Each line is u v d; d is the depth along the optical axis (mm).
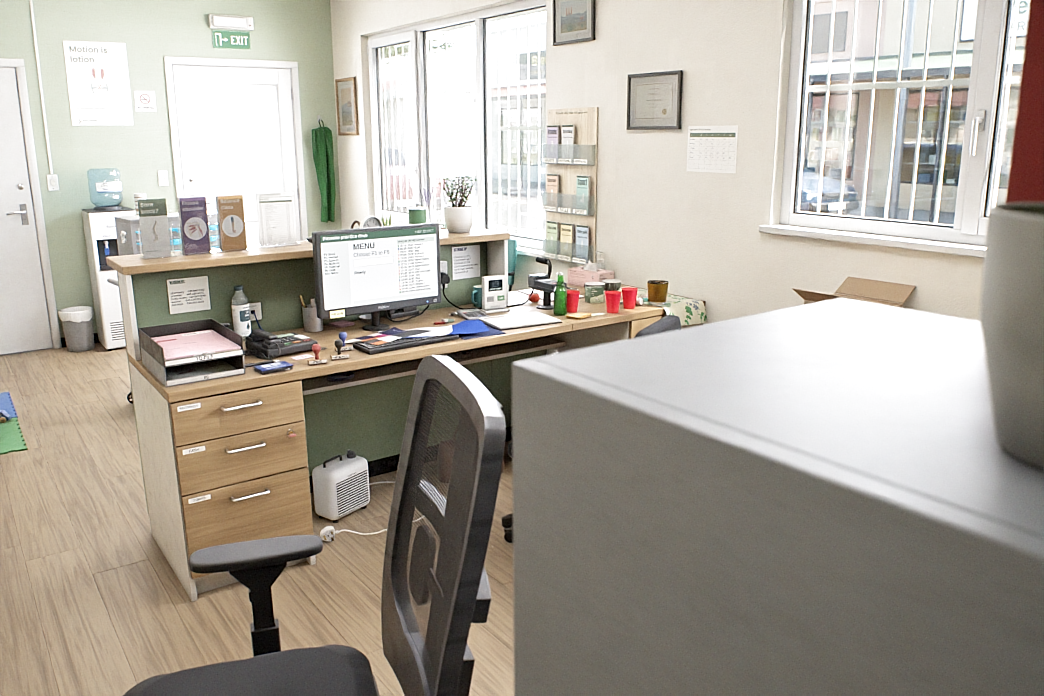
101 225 5727
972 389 594
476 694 2254
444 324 3423
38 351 5932
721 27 3589
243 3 6328
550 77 4590
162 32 6028
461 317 3555
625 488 578
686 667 554
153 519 3074
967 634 387
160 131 6160
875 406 558
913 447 483
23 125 5617
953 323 808
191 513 2622
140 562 2954
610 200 4343
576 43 4372
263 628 1635
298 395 2765
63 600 2700
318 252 3062
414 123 5981
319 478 3234
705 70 3698
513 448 689
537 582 690
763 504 479
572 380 621
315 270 3088
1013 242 429
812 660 465
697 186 3842
